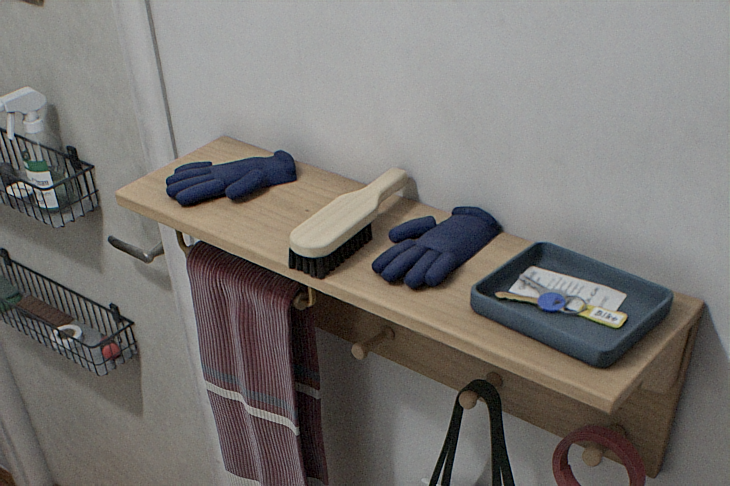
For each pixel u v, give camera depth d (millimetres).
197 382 1624
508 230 1016
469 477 1311
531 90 901
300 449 1279
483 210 1014
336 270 978
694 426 1008
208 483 2008
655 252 916
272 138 1170
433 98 979
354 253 998
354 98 1048
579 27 834
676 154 845
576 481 1101
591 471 1149
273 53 1087
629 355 854
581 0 819
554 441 1160
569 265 947
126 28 1205
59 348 1851
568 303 907
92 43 1393
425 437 1323
